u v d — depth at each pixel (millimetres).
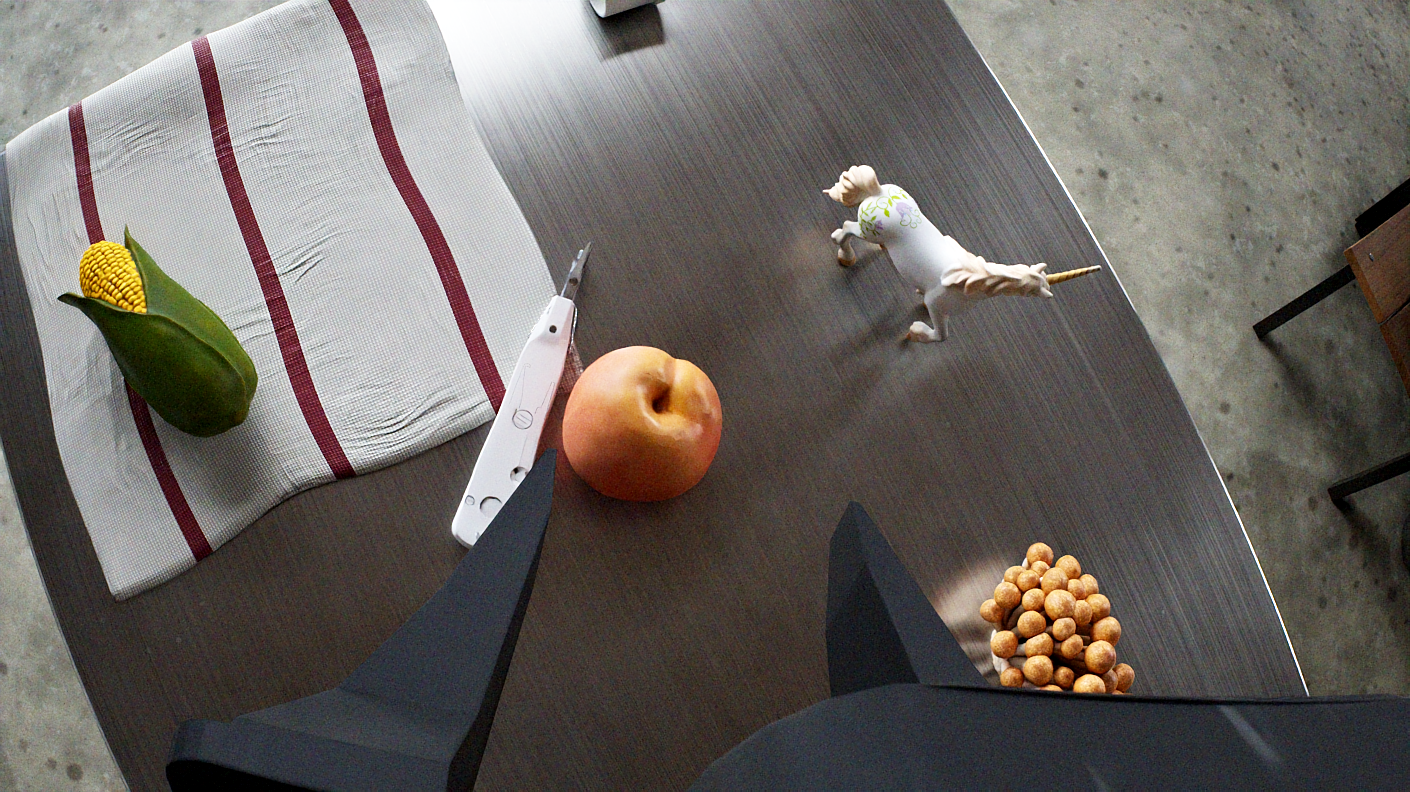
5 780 1206
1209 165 1767
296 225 608
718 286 634
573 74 660
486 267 617
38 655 1273
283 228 607
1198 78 1822
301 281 600
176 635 536
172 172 606
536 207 632
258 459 568
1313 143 1837
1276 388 1663
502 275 617
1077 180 1708
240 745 93
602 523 588
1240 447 1621
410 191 623
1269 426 1641
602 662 568
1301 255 1751
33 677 1263
